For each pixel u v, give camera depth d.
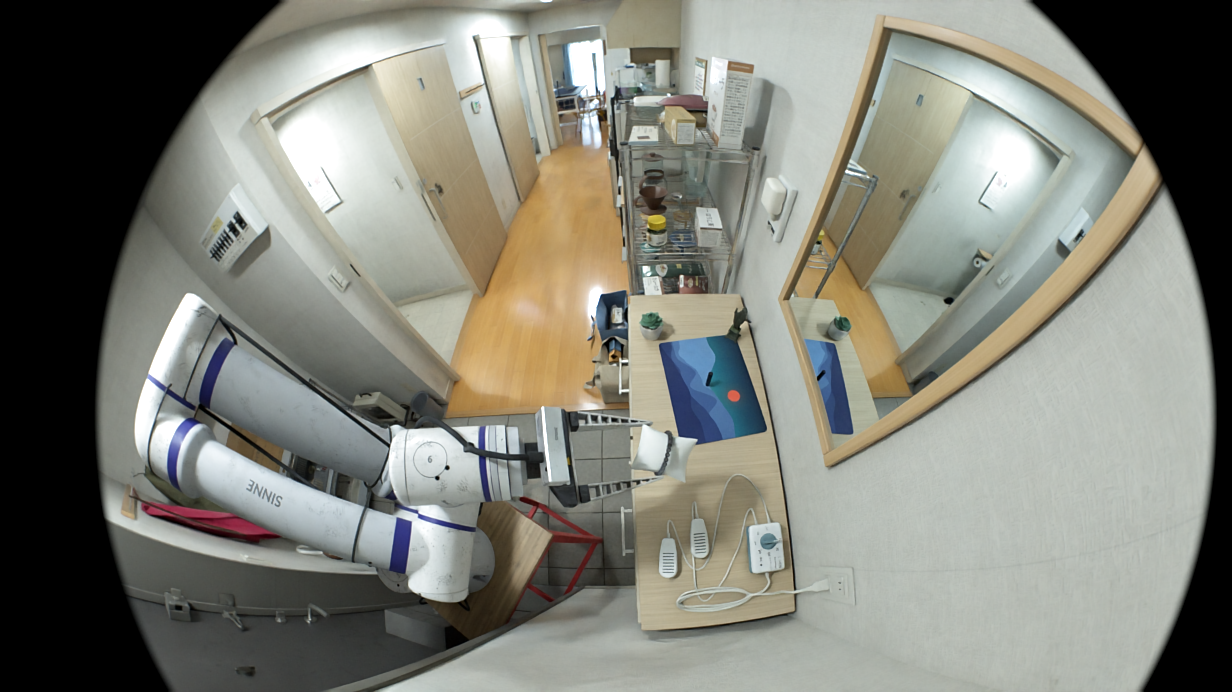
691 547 0.646
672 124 0.563
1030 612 0.100
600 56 4.595
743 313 0.790
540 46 2.016
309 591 0.512
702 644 0.532
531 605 1.385
